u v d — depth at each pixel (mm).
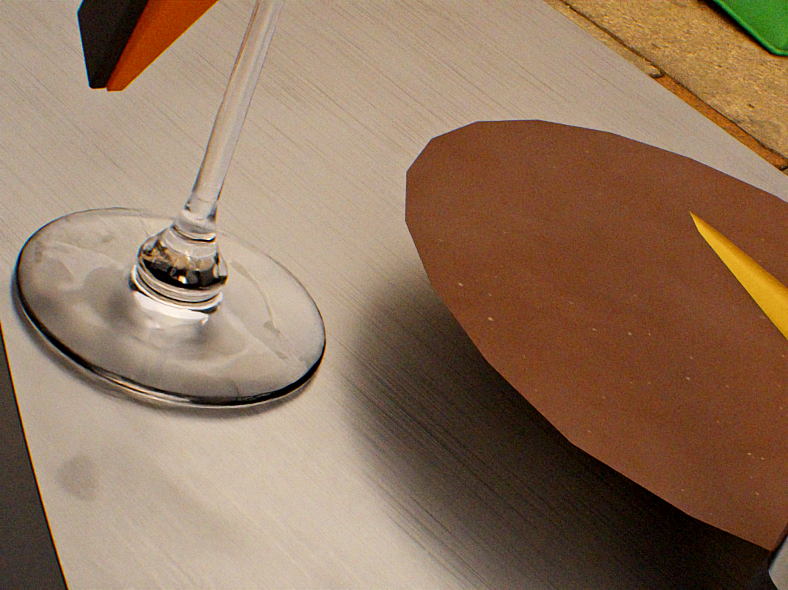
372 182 510
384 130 538
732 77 3506
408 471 412
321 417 416
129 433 384
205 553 364
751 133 3325
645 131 608
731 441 428
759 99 3469
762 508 409
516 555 404
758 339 471
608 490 437
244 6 570
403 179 519
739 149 627
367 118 540
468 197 465
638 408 421
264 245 463
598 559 414
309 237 475
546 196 483
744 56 3622
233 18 560
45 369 389
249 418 405
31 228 429
